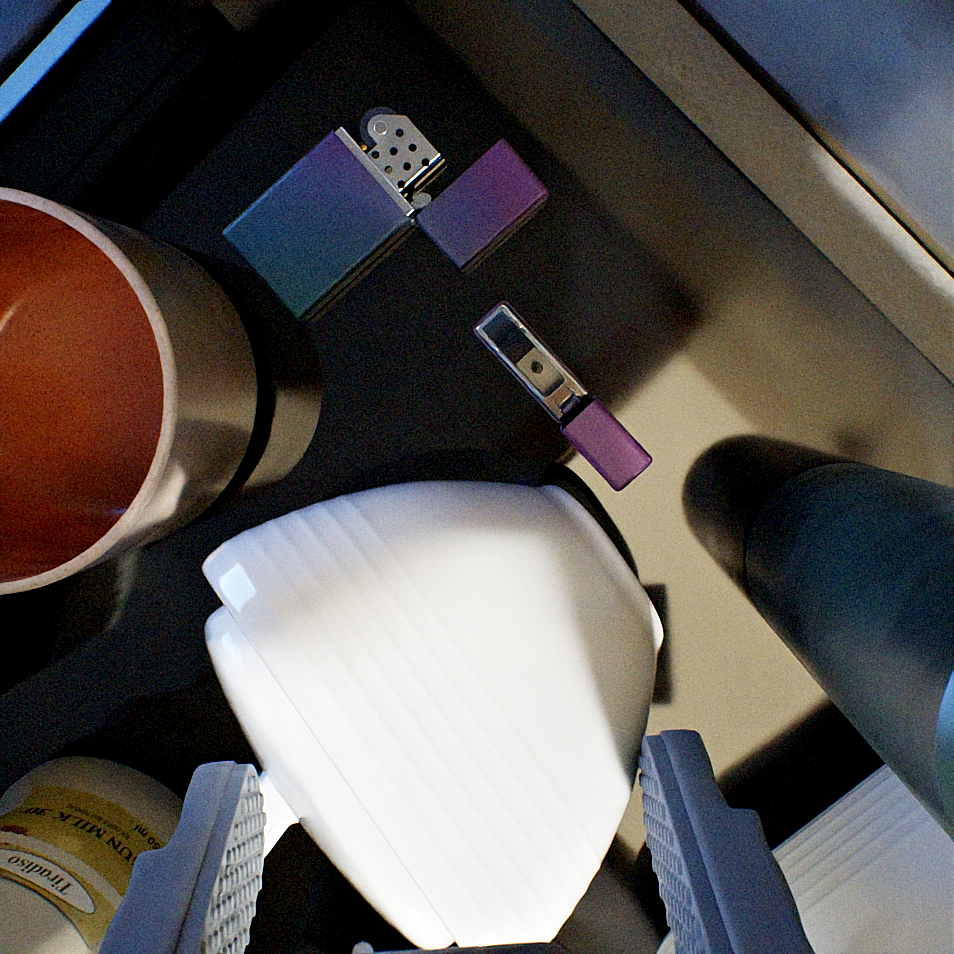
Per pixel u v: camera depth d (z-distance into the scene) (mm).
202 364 275
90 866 285
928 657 172
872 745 210
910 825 278
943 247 341
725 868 211
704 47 366
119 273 334
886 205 370
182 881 218
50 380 337
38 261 332
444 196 318
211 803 242
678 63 367
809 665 252
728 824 223
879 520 235
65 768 330
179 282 282
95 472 338
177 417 257
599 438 264
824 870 285
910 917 262
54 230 320
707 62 366
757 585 309
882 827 283
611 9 367
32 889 268
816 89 321
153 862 224
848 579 224
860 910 270
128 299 334
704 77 367
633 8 367
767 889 205
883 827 283
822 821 300
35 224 306
